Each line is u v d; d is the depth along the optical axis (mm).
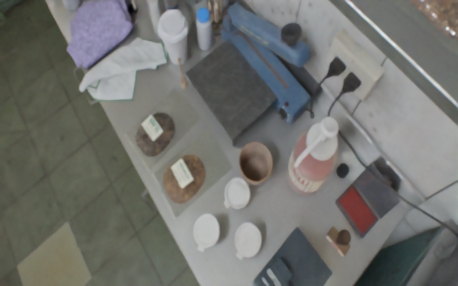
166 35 820
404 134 666
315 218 754
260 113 798
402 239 863
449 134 570
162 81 910
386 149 739
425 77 311
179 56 895
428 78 309
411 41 326
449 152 589
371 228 743
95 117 1849
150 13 879
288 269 630
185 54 911
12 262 1532
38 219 1615
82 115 1855
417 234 797
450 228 597
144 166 808
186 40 877
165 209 764
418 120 615
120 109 874
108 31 944
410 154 679
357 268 709
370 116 731
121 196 1662
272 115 864
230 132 778
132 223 1607
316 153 620
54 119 1846
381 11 342
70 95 1910
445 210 670
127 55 938
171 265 1526
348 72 669
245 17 821
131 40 970
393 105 653
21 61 2014
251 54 874
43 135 1805
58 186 1685
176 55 888
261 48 882
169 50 874
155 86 903
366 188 752
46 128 1823
